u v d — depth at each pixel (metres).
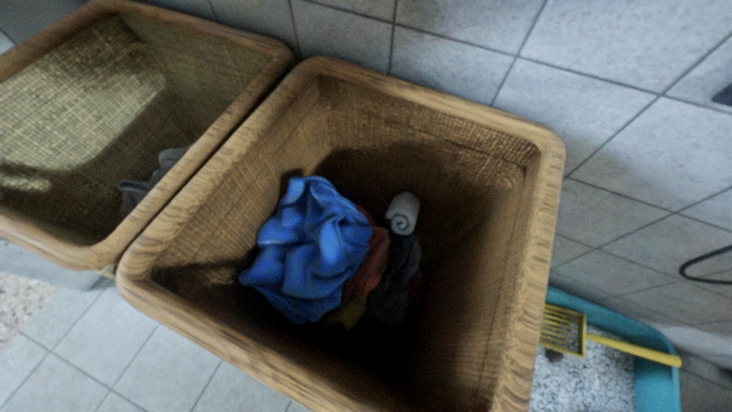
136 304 0.230
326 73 0.396
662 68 0.271
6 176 0.413
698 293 0.514
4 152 0.403
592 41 0.276
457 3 0.296
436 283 0.659
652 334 0.625
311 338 0.682
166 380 0.665
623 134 0.337
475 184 0.459
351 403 0.201
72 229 0.504
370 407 0.202
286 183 0.451
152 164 0.618
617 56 0.278
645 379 0.624
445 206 0.542
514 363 0.216
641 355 0.599
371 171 0.553
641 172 0.367
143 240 0.254
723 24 0.232
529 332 0.225
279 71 0.380
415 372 0.505
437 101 0.357
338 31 0.378
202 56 0.482
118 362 0.680
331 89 0.426
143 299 0.230
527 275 0.250
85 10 0.431
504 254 0.338
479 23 0.303
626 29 0.259
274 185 0.420
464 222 0.555
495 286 0.324
